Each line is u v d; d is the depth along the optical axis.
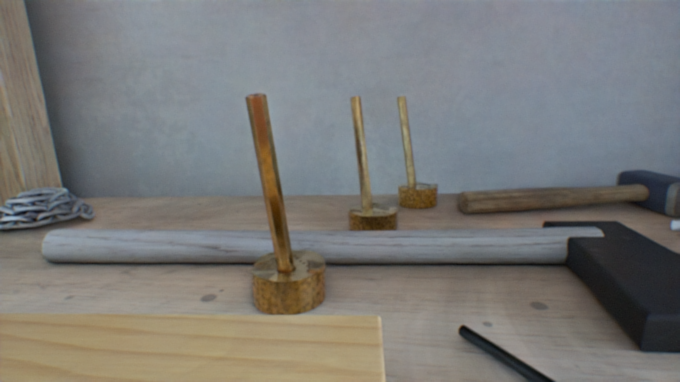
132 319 0.194
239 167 0.672
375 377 0.146
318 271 0.268
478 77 0.595
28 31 0.615
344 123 0.634
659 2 0.546
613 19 0.557
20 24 0.602
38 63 0.670
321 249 0.330
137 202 0.609
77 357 0.165
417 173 0.640
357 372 0.149
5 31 0.577
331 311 0.265
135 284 0.319
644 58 0.564
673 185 0.427
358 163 0.422
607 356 0.209
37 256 0.392
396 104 0.618
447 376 0.198
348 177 0.654
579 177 0.612
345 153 0.646
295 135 0.648
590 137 0.597
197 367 0.156
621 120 0.586
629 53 0.565
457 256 0.320
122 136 0.683
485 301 0.270
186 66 0.642
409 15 0.586
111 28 0.642
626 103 0.580
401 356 0.215
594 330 0.232
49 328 0.188
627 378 0.192
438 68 0.599
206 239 0.344
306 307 0.264
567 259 0.311
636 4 0.550
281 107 0.640
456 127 0.616
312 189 0.666
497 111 0.603
